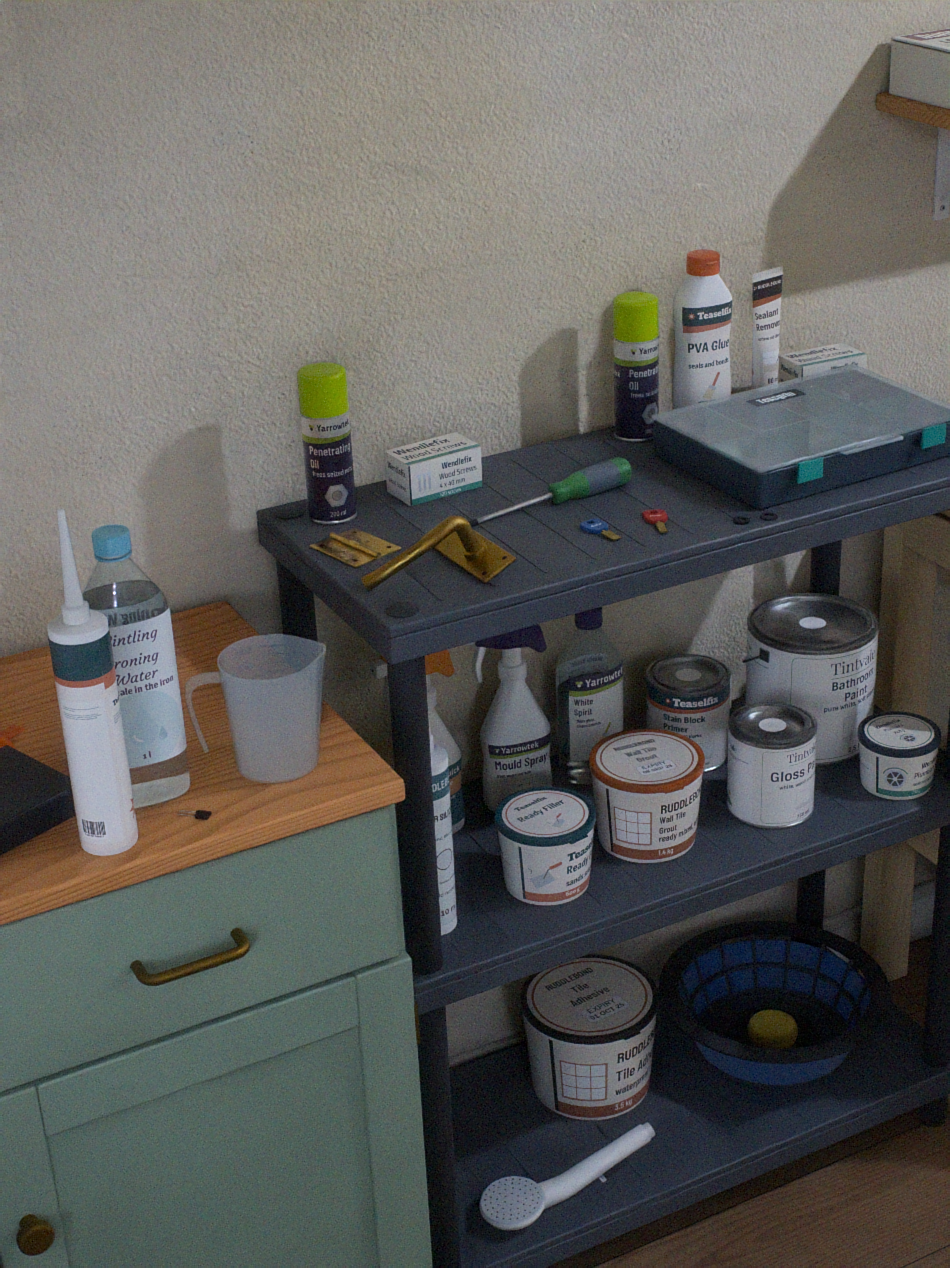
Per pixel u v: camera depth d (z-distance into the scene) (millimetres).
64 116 1905
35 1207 1817
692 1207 2499
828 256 2410
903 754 2309
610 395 2337
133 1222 1888
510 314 2229
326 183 2061
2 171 1897
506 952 2110
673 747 2267
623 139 2209
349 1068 1942
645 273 2293
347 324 2137
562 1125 2498
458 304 2192
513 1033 2674
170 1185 1892
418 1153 2022
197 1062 1840
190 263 2024
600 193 2222
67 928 1714
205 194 2003
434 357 2204
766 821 2298
